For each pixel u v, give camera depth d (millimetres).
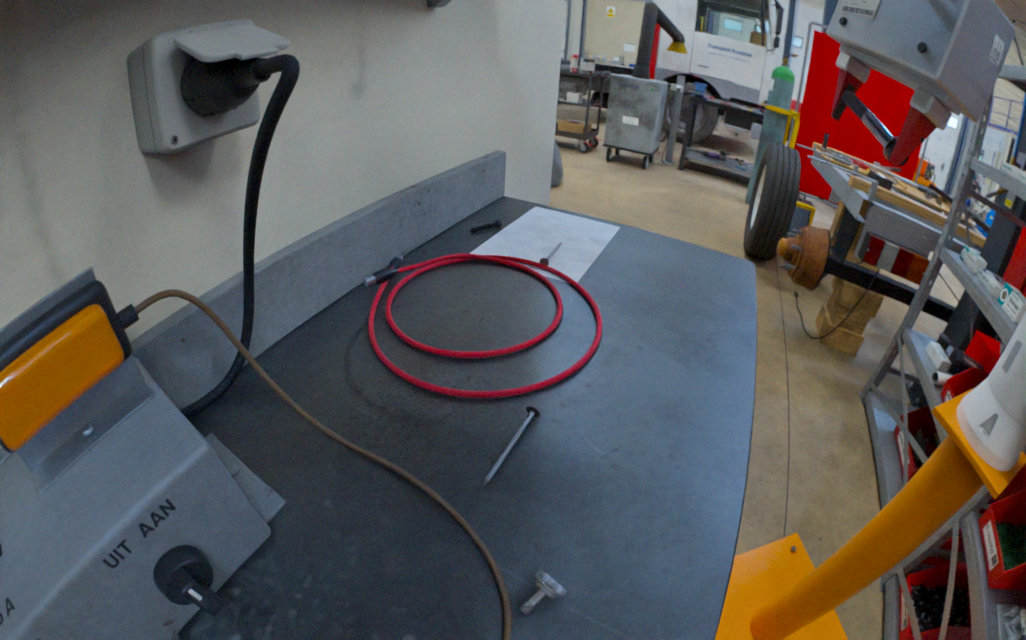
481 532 215
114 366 135
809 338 1909
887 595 762
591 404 300
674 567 197
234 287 279
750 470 1265
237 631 144
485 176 572
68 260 163
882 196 1496
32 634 50
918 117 129
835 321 1798
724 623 832
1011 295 657
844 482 1180
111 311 137
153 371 226
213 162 249
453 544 208
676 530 217
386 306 378
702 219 3154
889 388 1585
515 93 614
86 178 161
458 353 331
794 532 1048
